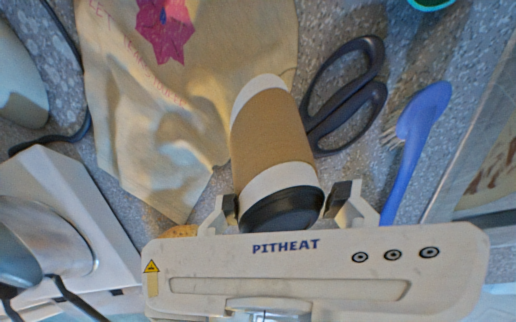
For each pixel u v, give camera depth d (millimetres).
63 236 246
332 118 184
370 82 165
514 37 143
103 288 366
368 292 83
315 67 169
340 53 159
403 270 77
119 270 322
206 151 217
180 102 188
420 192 222
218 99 181
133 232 327
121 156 232
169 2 149
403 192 205
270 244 91
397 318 70
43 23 177
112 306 509
